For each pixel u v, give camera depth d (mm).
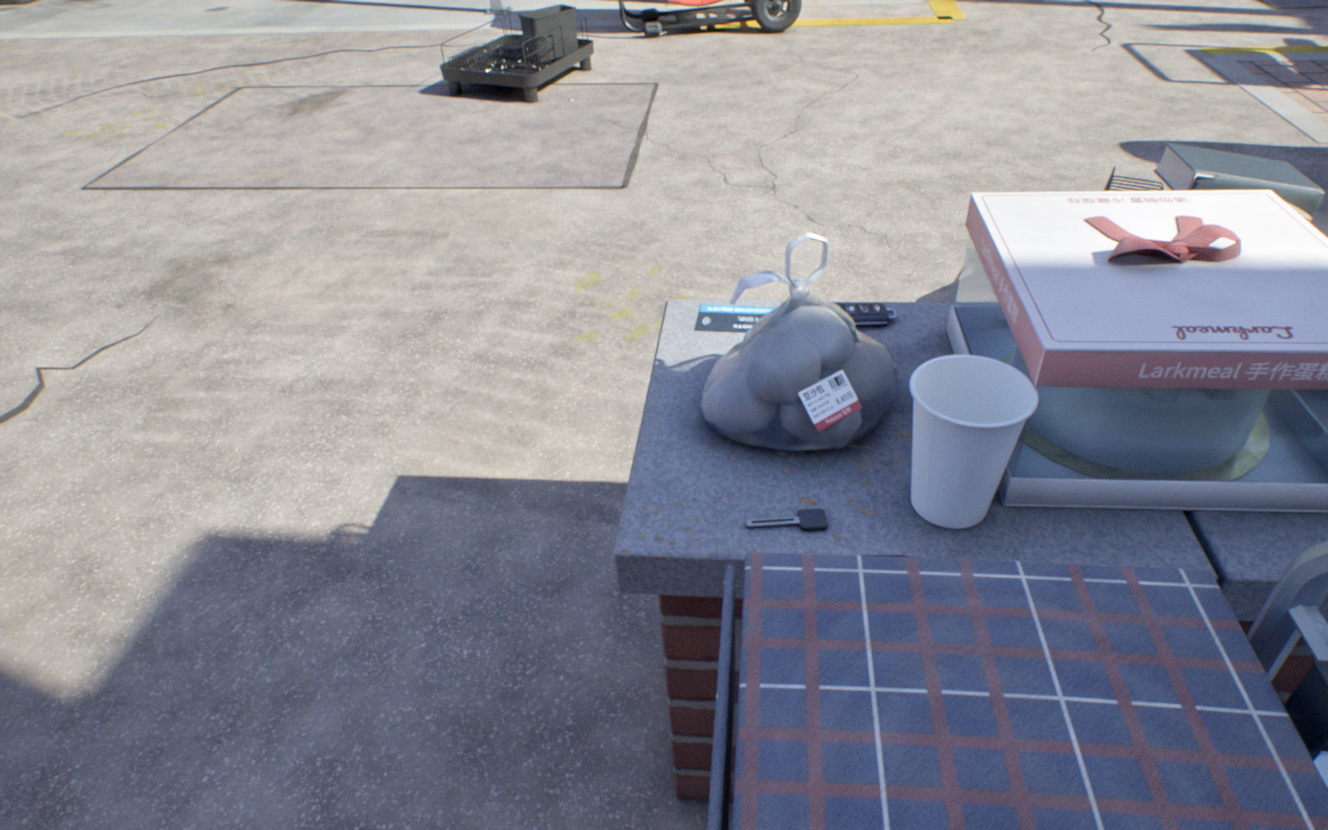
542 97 2985
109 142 2798
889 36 3438
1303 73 2856
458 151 2594
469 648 1124
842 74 3058
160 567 1263
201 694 1084
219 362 1705
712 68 3184
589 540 1271
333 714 1053
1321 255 674
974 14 3663
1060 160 2349
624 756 992
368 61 3462
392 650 1126
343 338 1758
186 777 994
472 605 1181
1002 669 361
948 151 2435
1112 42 3240
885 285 1840
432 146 2639
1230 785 318
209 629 1167
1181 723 338
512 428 1495
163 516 1352
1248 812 309
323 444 1481
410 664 1107
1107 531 656
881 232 2043
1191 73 2905
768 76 3076
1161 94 2747
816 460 736
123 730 1047
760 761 334
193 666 1119
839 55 3252
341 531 1308
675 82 3065
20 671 1124
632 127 2701
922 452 634
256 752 1016
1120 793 315
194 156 2655
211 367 1692
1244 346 579
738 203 2210
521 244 2072
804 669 367
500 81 2911
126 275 2027
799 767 331
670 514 690
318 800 965
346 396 1593
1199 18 3462
